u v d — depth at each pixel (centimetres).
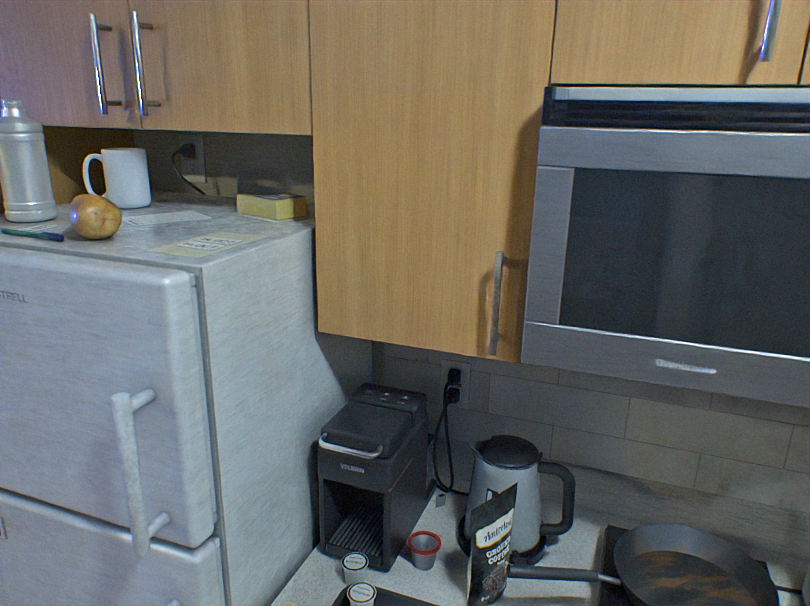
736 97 76.4
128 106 114.0
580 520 134.4
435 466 139.3
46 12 114.6
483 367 138.8
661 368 85.7
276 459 108.2
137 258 86.6
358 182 101.6
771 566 121.7
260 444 102.5
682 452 127.9
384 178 99.7
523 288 96.6
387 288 105.3
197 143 149.5
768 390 81.4
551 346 90.5
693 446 126.7
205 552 92.4
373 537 121.1
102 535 96.8
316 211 106.0
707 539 113.5
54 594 106.7
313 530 126.3
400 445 115.3
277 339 103.3
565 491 117.7
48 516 100.7
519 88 88.2
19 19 117.3
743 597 104.4
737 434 122.8
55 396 91.1
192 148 148.9
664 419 127.2
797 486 121.5
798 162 72.9
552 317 89.2
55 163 136.4
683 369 84.6
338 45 96.1
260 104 104.0
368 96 96.7
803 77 75.9
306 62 98.8
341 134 100.2
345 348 129.4
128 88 112.8
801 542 123.0
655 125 80.5
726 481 126.3
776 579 118.3
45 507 101.5
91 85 115.7
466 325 101.9
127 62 111.3
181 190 155.9
